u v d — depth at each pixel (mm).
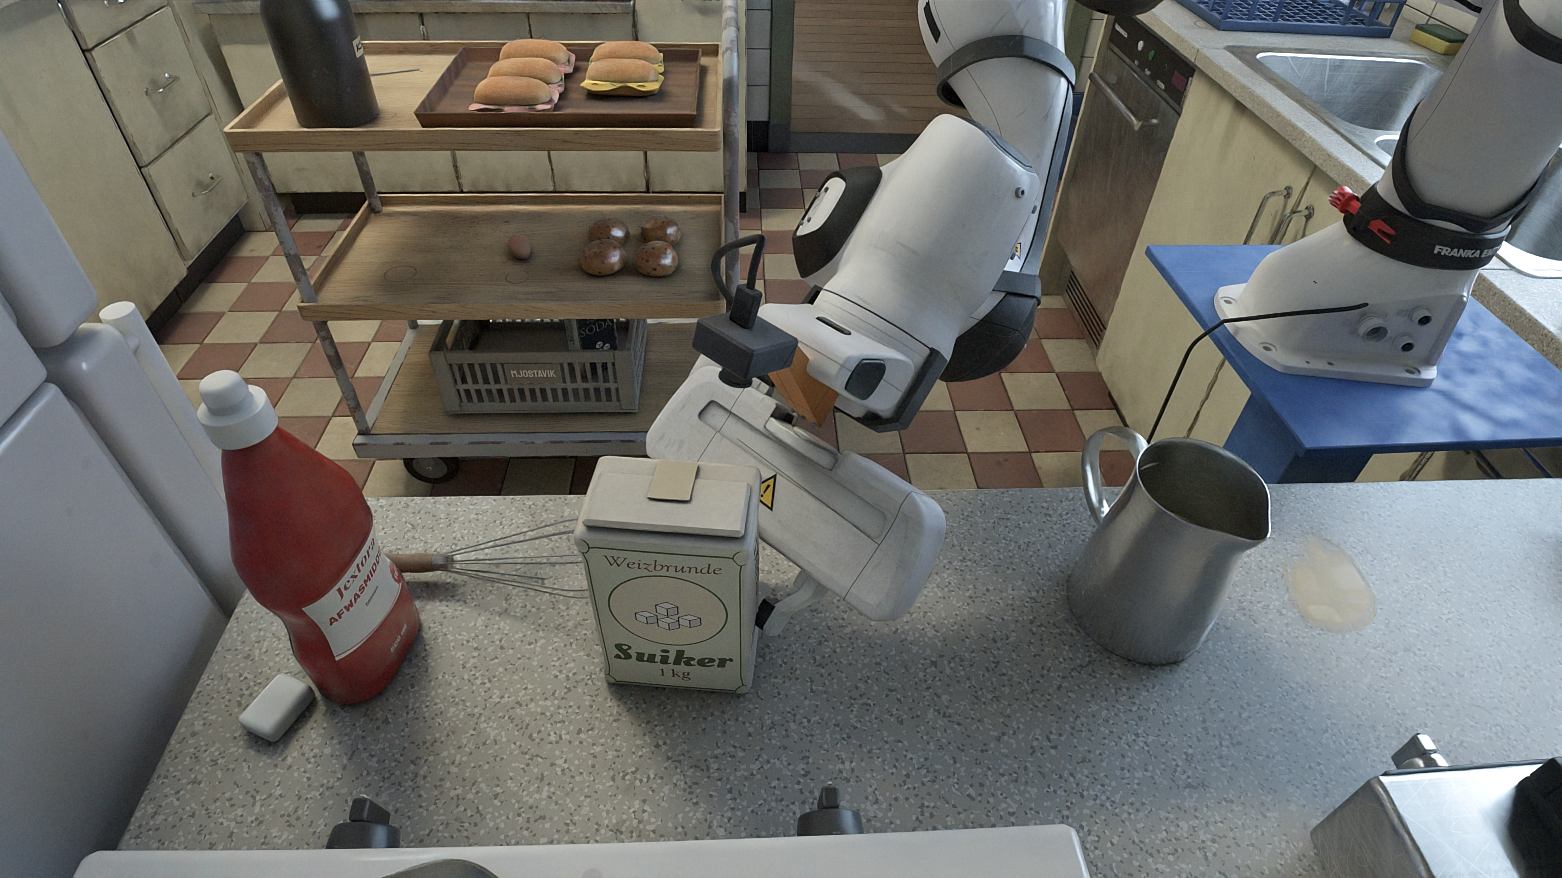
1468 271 719
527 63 1386
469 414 1744
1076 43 2979
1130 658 535
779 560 591
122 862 354
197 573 576
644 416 1758
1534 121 615
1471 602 580
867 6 4761
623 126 1329
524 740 484
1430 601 580
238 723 484
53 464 436
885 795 467
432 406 1759
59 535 440
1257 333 798
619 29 2354
